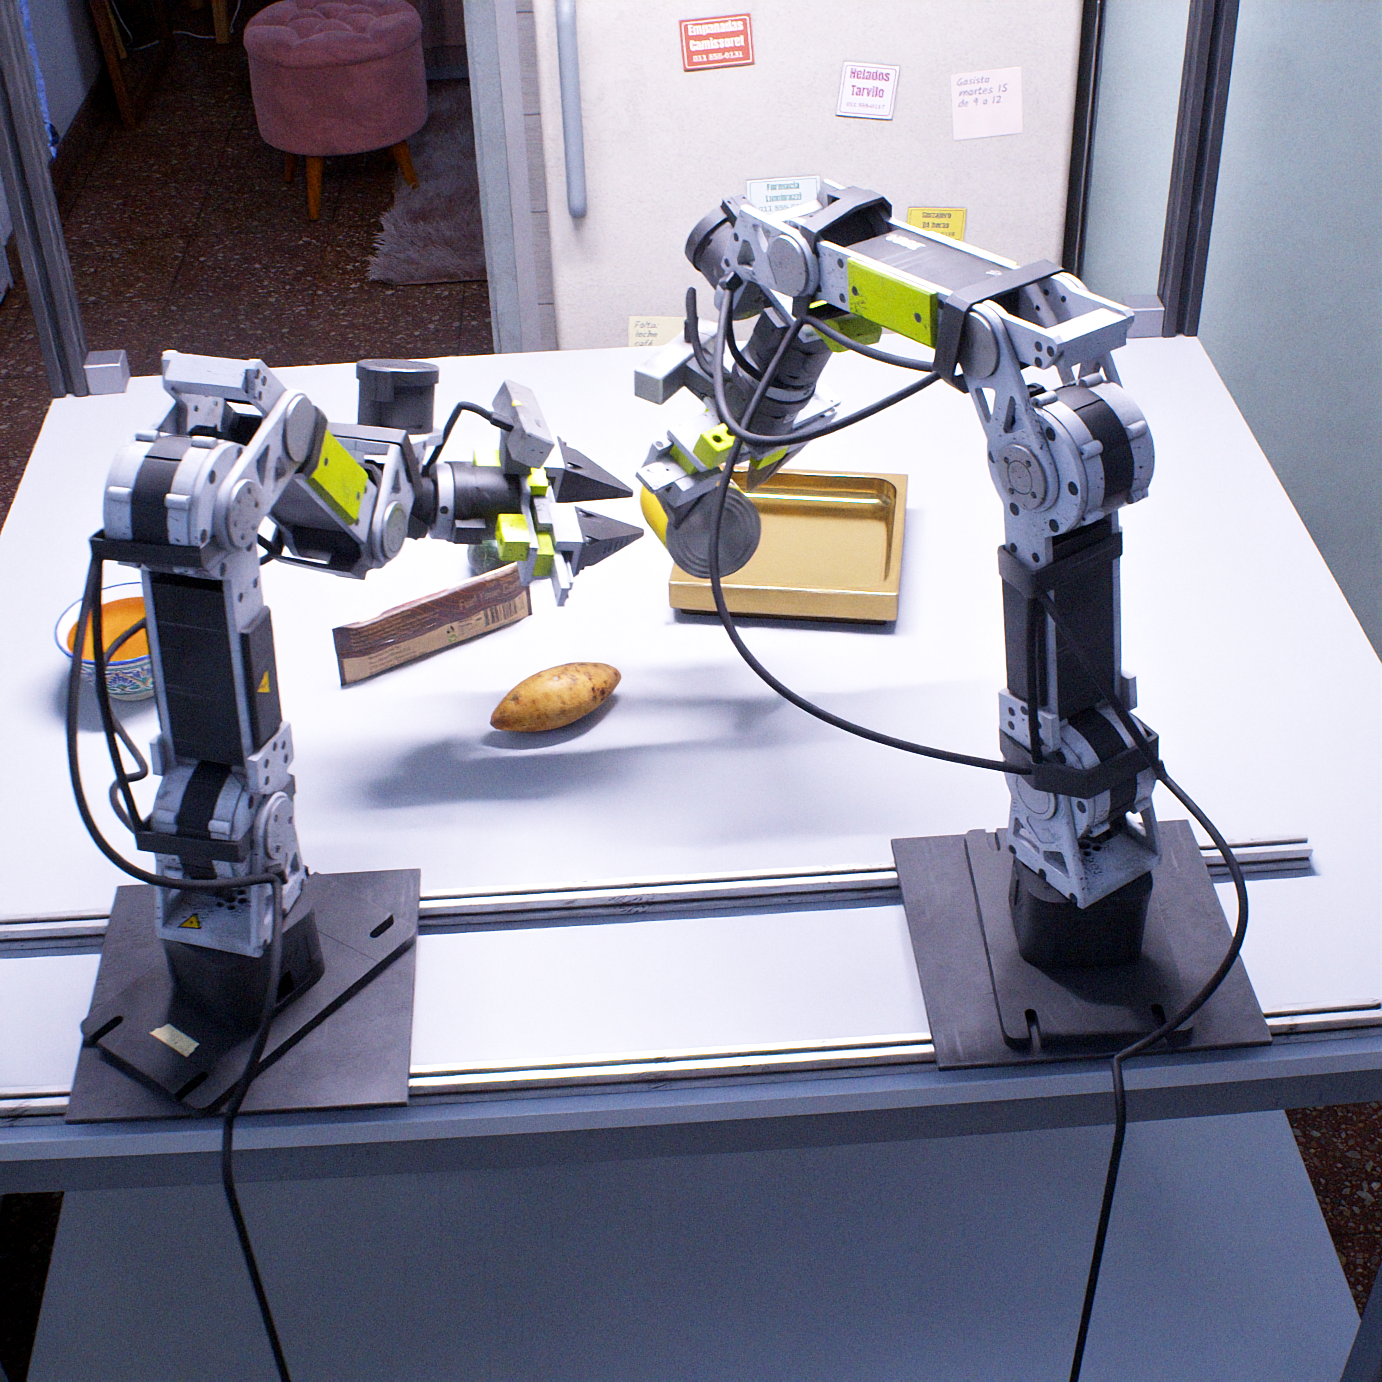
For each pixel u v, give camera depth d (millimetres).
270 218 4313
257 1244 1880
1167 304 2132
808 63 2076
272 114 4157
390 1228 1894
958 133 2132
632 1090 1328
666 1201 1914
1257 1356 1754
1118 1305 1804
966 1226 1881
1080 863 1302
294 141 4168
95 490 1959
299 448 1233
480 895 1460
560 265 2207
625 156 2131
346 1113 1321
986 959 1384
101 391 2111
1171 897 1428
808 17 2045
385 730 1645
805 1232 1880
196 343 3854
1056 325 1210
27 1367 2037
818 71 2082
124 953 1407
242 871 1266
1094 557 1237
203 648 1224
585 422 2038
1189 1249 1850
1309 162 2270
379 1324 1807
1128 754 1276
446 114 4695
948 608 1764
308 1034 1343
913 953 1428
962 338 1180
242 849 1258
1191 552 1826
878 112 2111
